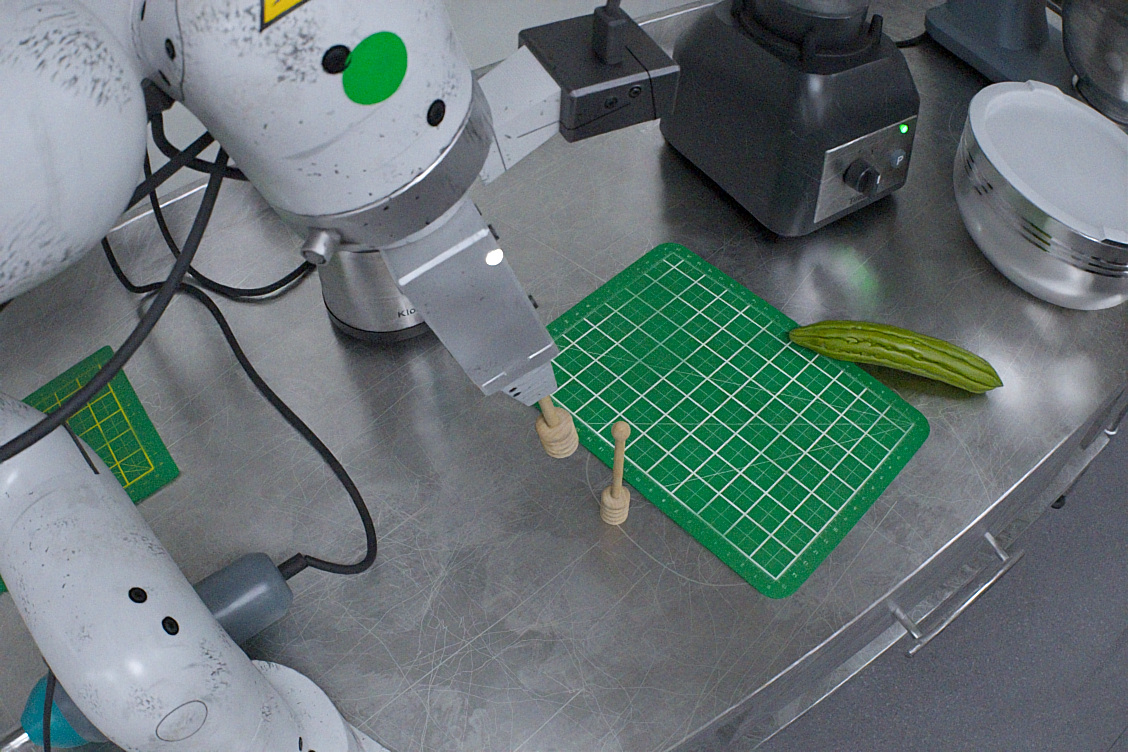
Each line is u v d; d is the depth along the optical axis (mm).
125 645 314
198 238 265
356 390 740
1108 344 757
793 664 590
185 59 205
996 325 772
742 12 773
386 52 220
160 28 207
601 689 585
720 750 1151
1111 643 1450
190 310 800
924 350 706
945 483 673
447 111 252
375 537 652
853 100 739
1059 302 751
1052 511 1648
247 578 573
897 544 642
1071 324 773
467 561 646
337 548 653
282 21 199
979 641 1491
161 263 840
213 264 836
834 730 1414
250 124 218
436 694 585
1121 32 787
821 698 1189
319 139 229
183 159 266
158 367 760
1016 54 1005
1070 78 982
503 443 707
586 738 564
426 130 248
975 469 679
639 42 299
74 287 803
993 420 708
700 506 666
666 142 930
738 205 868
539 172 902
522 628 614
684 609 619
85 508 354
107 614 319
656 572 637
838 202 807
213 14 195
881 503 664
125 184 189
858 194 817
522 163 911
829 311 783
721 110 807
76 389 744
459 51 256
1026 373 737
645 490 676
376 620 618
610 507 642
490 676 593
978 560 1305
